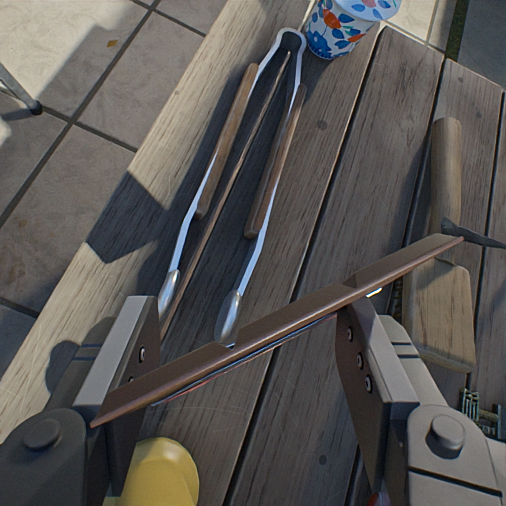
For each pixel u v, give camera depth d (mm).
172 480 228
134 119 1022
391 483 73
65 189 917
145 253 322
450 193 378
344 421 319
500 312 395
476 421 344
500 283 407
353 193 395
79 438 64
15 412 265
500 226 432
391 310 366
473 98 489
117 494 77
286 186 379
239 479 287
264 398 311
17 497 56
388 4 372
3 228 855
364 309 100
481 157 459
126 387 59
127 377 82
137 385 59
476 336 380
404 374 79
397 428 72
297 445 304
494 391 364
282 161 356
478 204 434
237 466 298
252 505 283
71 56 1034
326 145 407
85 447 64
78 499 55
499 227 432
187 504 204
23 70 986
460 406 347
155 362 106
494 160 471
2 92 956
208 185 328
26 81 979
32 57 1004
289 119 373
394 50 480
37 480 58
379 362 82
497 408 353
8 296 815
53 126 959
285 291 343
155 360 106
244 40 424
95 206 922
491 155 464
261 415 305
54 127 959
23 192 892
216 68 402
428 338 308
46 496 56
